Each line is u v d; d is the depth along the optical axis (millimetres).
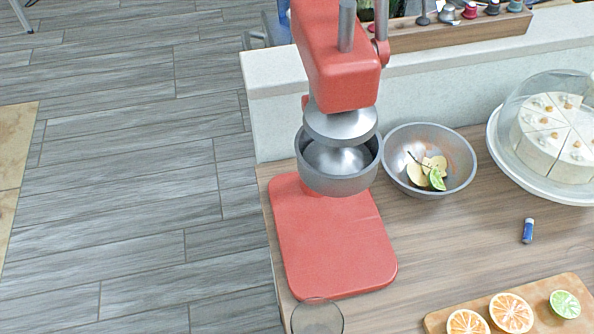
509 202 867
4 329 1508
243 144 2024
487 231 827
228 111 2160
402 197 877
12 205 1827
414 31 811
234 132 2071
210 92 2248
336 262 764
